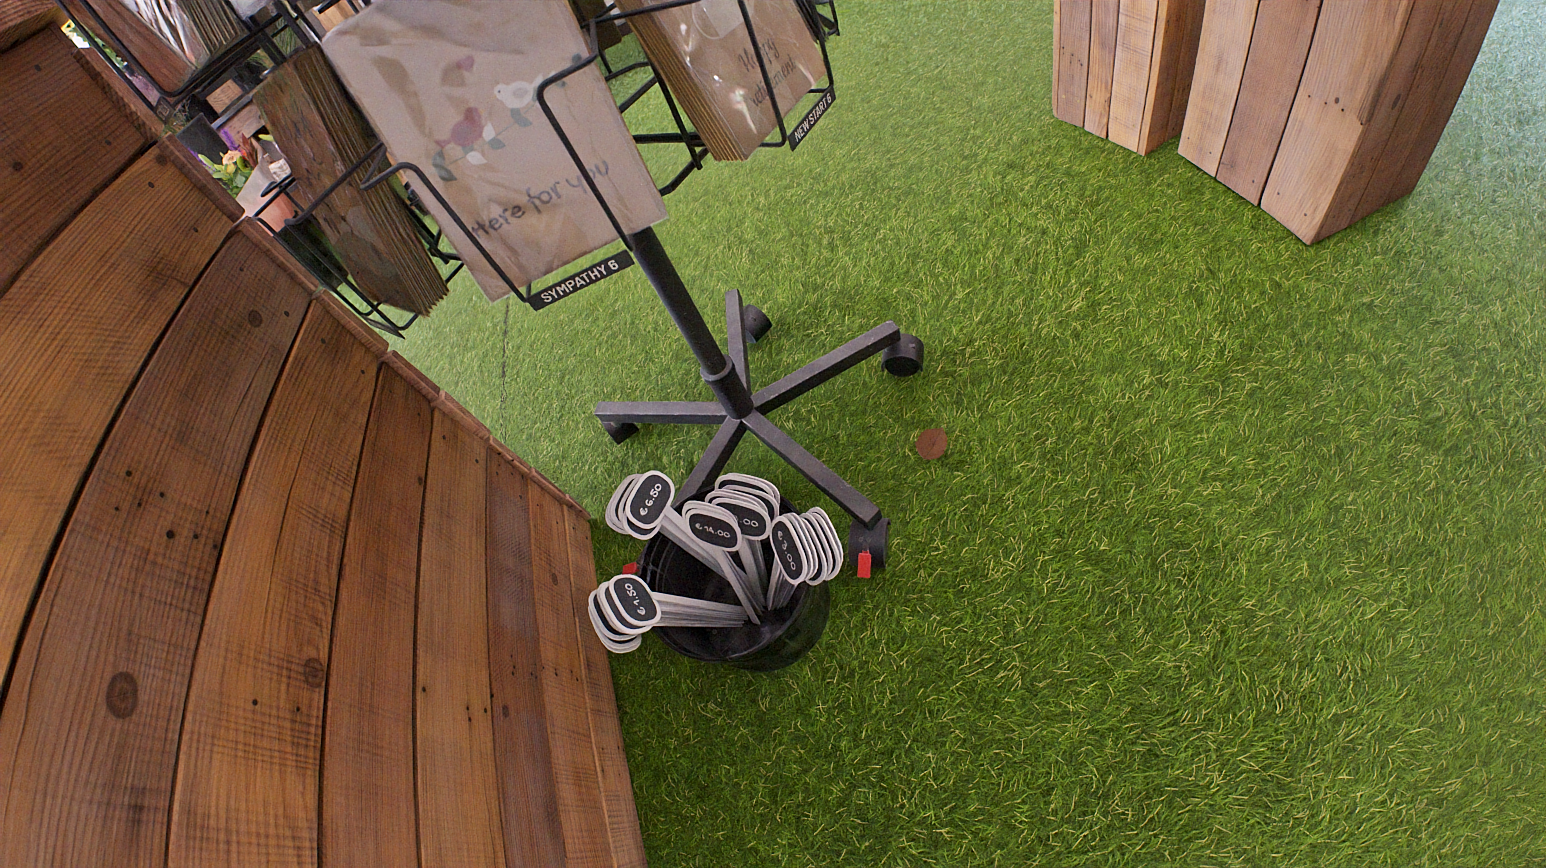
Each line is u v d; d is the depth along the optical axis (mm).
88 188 261
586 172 271
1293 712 486
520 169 287
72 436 223
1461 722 398
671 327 1147
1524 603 418
